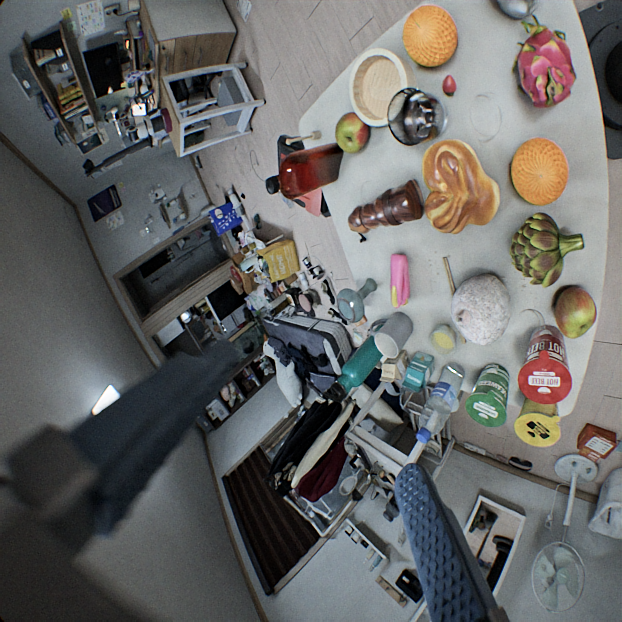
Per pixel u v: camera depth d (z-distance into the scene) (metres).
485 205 0.274
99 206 2.442
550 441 0.265
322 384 2.423
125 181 2.656
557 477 0.908
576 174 0.163
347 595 1.102
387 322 0.579
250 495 2.183
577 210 0.182
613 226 0.373
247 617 0.973
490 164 0.262
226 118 1.512
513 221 0.275
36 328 0.808
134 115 1.550
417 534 0.070
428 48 0.190
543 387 0.253
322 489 1.426
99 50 0.751
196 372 0.059
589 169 0.145
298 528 1.685
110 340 2.004
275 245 2.135
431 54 0.197
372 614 0.927
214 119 2.114
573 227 0.197
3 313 0.532
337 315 2.142
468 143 0.272
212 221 2.659
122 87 1.219
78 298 1.585
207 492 2.175
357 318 0.558
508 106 0.195
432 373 0.606
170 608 0.589
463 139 0.275
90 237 2.410
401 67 0.246
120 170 2.473
